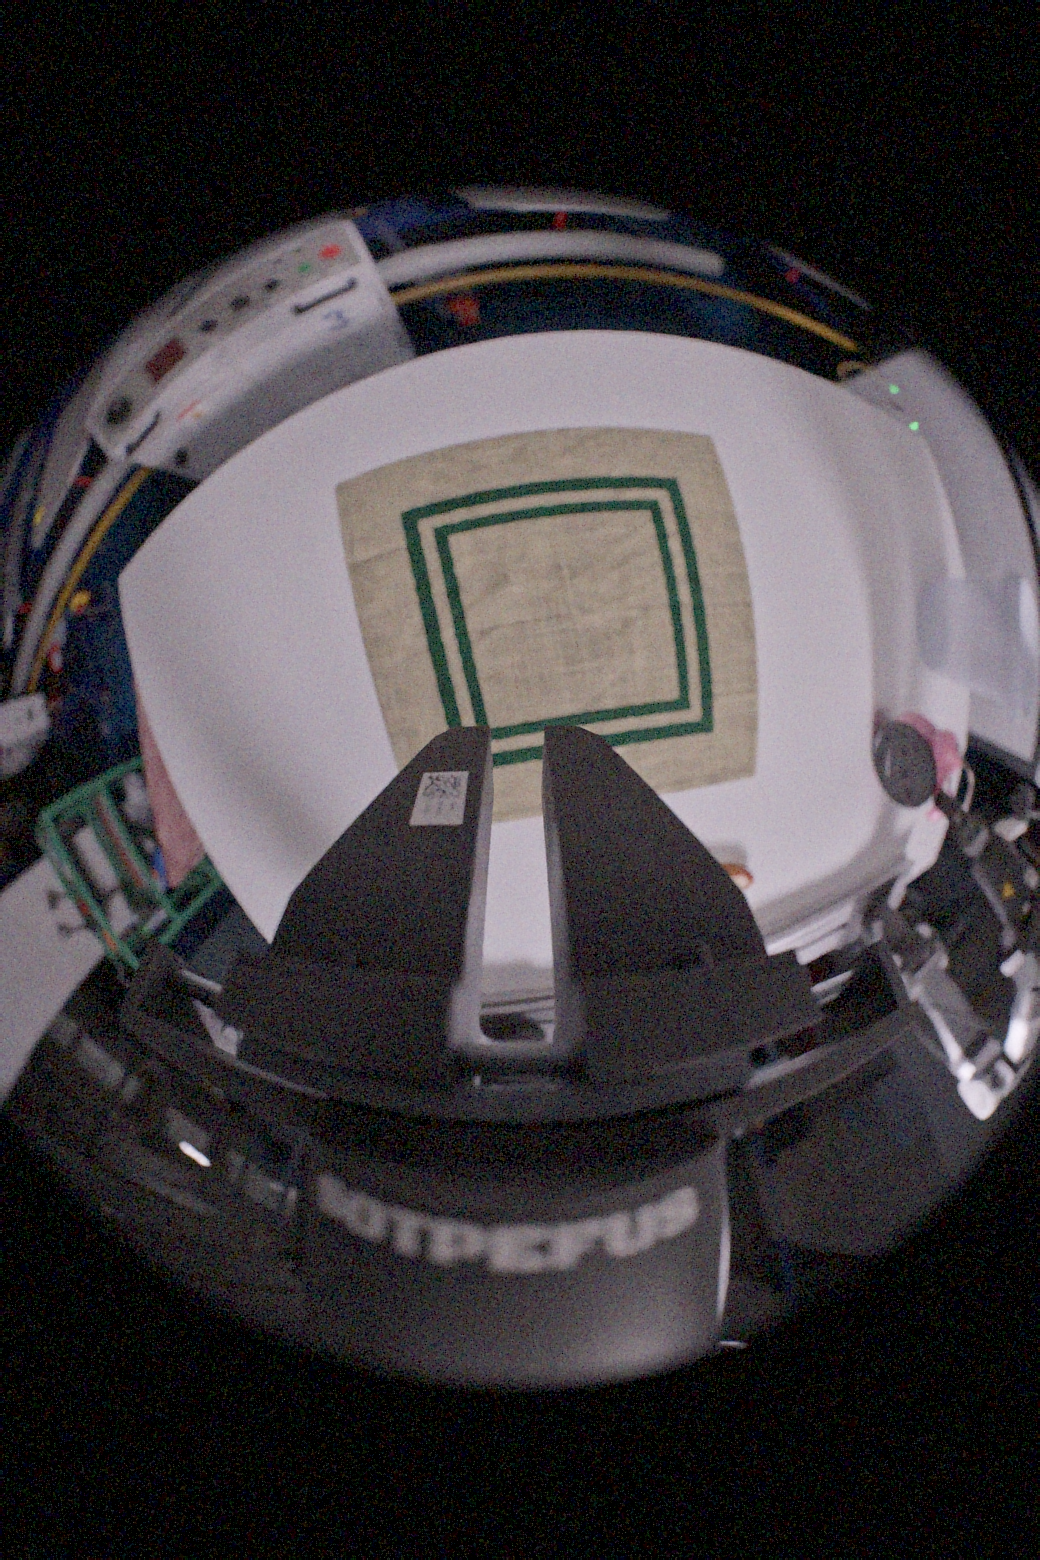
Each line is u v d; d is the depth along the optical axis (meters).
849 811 0.330
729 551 0.228
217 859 0.385
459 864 0.059
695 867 0.057
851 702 0.273
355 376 0.318
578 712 0.297
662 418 0.174
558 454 0.203
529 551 0.243
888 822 0.336
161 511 0.747
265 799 0.342
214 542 0.220
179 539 0.209
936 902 1.228
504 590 0.257
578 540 0.237
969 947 0.800
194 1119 3.915
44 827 0.520
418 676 0.287
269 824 0.355
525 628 0.270
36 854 2.173
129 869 0.977
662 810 0.069
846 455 0.138
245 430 0.319
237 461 0.180
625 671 0.281
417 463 0.207
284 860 0.376
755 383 0.124
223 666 0.279
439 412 0.183
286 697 0.295
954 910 1.002
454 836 0.064
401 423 0.186
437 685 0.290
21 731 0.447
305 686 0.291
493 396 0.175
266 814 0.350
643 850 0.061
